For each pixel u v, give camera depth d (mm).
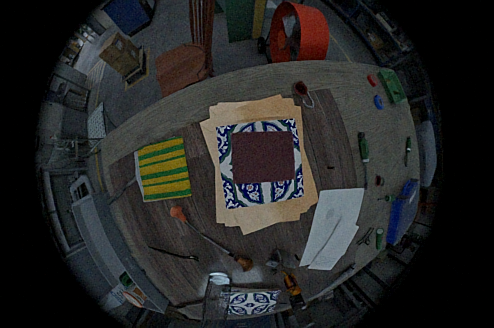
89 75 1173
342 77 303
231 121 286
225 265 280
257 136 272
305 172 281
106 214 289
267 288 274
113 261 291
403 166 289
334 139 292
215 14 1176
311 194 279
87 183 262
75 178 833
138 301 196
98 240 295
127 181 290
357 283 748
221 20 1167
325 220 283
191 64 672
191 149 292
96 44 1234
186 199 288
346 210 283
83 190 1080
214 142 285
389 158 291
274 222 278
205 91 300
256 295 250
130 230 283
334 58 1140
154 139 296
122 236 1057
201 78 659
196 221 286
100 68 1169
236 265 280
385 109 299
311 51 547
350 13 976
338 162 290
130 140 296
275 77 301
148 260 278
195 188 289
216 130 277
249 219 278
